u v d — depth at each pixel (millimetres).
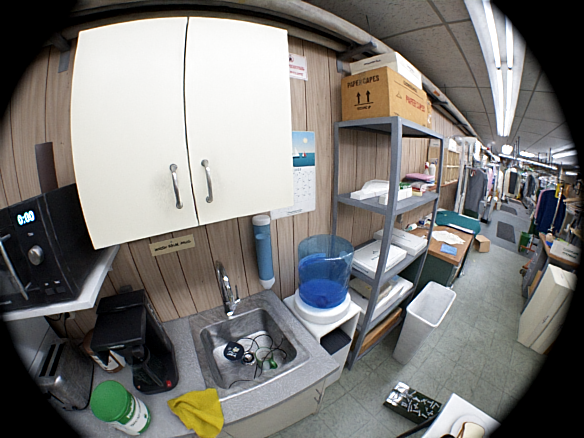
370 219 1444
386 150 1338
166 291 792
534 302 836
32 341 253
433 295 1342
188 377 550
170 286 798
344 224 1290
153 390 432
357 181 1245
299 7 484
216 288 928
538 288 859
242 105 483
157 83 353
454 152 1789
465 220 1821
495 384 618
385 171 1394
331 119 1005
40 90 257
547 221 1300
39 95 262
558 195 1013
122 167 372
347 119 929
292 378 577
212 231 844
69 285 274
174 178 414
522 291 1364
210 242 852
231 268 943
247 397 500
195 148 457
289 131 579
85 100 262
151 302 762
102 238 379
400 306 1735
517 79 505
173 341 708
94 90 267
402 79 714
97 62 240
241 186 552
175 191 422
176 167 442
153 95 359
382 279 961
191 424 354
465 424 258
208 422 371
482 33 354
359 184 1264
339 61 910
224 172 515
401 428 686
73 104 245
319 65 866
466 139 1809
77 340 529
